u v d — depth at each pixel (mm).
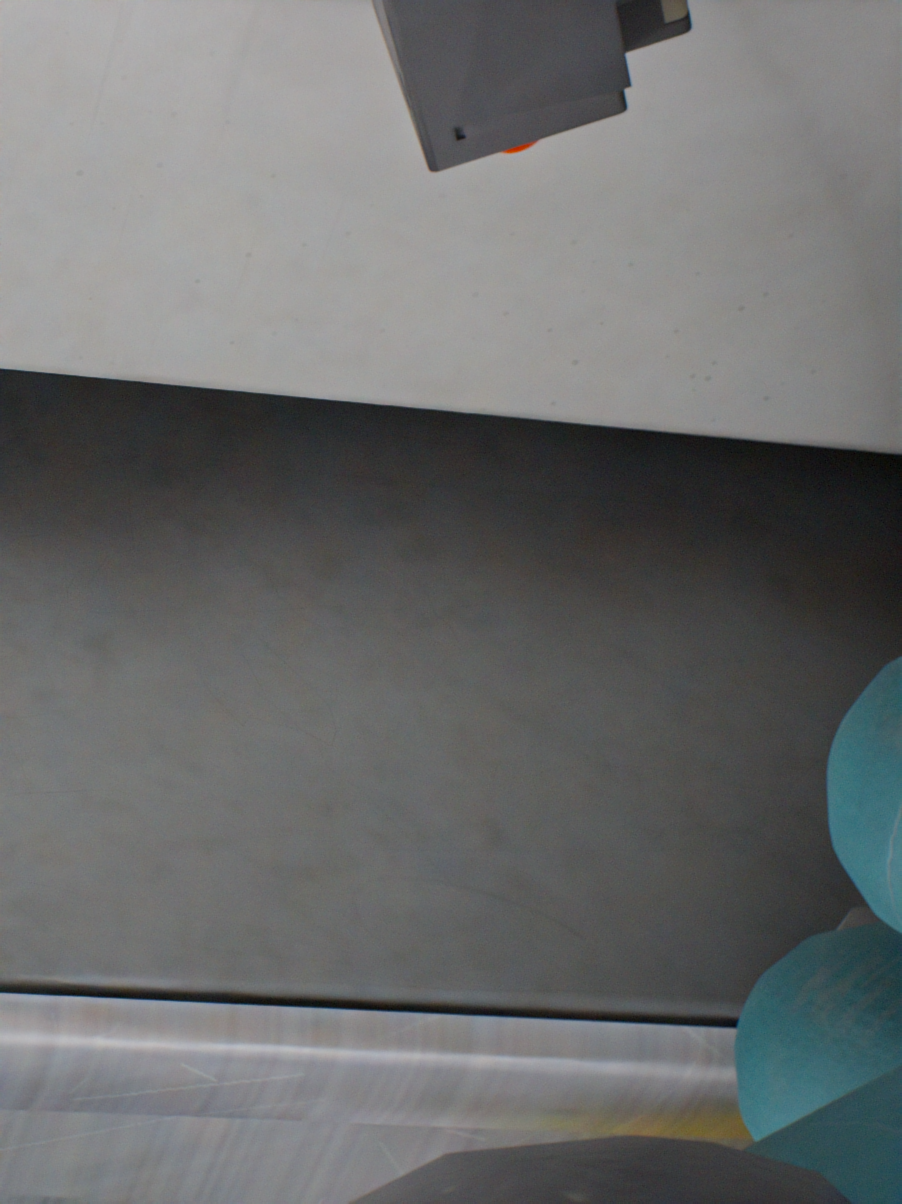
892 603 382
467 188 332
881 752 92
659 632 367
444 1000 314
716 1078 319
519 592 368
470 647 358
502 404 357
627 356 354
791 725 359
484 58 282
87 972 306
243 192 330
